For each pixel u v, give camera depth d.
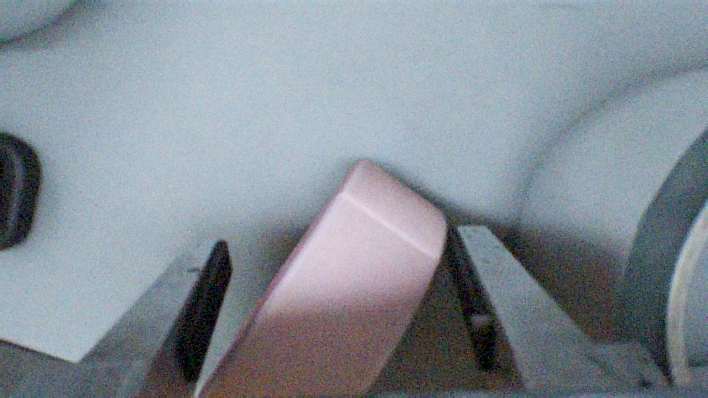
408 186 0.156
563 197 0.127
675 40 0.147
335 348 0.091
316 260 0.093
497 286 0.089
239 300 0.163
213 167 0.158
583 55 0.148
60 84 0.157
